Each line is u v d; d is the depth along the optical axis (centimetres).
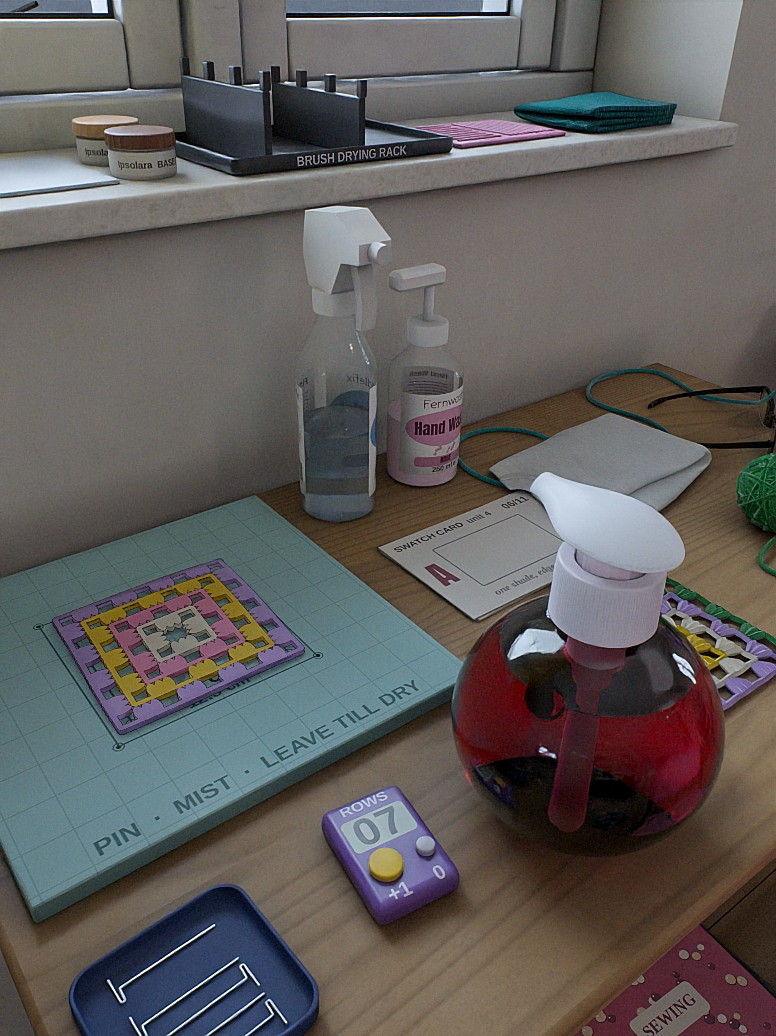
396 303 74.9
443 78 89.8
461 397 71.4
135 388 63.6
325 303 61.0
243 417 70.3
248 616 55.7
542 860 42.5
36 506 62.8
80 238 56.9
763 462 67.1
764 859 43.3
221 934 38.5
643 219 89.9
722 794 46.2
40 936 38.8
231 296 65.2
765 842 43.7
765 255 106.3
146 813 43.0
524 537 66.7
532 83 95.6
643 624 37.9
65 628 54.4
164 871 41.7
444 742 49.0
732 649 55.4
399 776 46.8
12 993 81.9
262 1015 35.6
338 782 46.4
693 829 44.2
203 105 66.8
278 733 47.7
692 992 102.9
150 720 48.2
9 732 47.5
